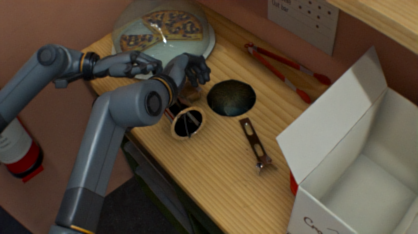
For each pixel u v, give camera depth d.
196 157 0.780
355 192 0.684
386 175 0.698
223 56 0.977
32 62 0.668
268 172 0.740
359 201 0.670
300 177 0.485
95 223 0.557
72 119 1.336
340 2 0.409
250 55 0.971
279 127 0.810
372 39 0.693
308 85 0.883
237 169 0.752
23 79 0.665
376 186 0.685
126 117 0.585
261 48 0.949
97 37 1.206
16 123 0.999
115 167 1.676
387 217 0.638
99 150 0.579
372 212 0.650
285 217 0.671
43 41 1.066
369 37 0.697
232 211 0.692
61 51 0.695
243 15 1.021
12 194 1.312
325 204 0.676
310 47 0.872
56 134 1.319
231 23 1.070
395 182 0.684
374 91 0.561
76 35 1.142
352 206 0.665
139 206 1.698
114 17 1.206
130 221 1.649
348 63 0.793
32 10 0.976
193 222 1.081
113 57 0.740
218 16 1.099
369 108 0.556
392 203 0.655
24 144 1.043
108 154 0.597
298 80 0.897
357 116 0.540
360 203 0.667
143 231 1.611
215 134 0.815
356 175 0.708
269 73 0.921
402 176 0.668
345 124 0.526
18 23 0.967
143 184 1.652
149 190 1.649
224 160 0.769
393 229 0.619
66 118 1.312
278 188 0.713
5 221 1.675
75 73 0.745
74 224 0.518
